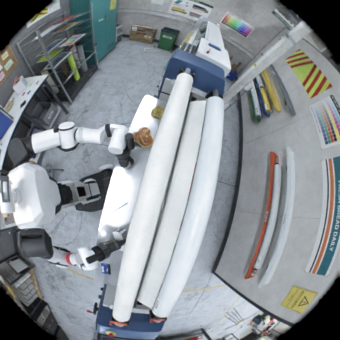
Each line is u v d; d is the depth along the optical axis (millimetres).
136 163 838
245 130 2160
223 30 1471
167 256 521
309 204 687
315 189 652
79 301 1006
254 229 1363
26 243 207
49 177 447
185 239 486
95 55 1407
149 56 2130
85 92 1670
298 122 964
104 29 1150
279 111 1316
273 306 375
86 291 1138
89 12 506
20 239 195
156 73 2071
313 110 675
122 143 498
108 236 714
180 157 661
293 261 578
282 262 707
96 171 1574
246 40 1470
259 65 500
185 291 1556
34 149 335
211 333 1318
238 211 1817
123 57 1969
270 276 735
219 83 652
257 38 1240
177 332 1218
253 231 1364
